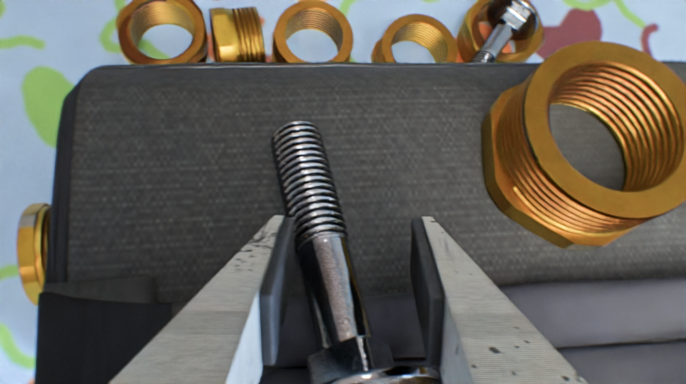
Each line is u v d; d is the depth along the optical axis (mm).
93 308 121
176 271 131
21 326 280
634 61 134
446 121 149
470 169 145
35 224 252
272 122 144
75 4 319
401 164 143
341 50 310
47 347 120
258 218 136
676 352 130
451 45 320
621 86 140
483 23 352
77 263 129
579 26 361
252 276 90
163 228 133
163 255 132
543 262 141
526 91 128
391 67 162
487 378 65
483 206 143
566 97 149
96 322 121
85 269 129
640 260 145
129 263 131
